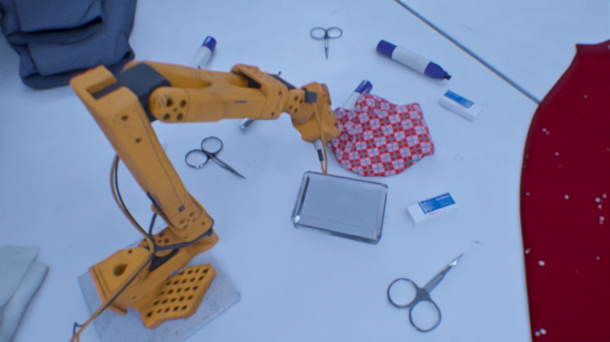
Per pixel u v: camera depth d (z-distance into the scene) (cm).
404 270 40.2
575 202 43.0
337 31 67.3
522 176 46.1
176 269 36.5
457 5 70.2
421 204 43.5
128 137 21.9
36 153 53.5
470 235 42.2
